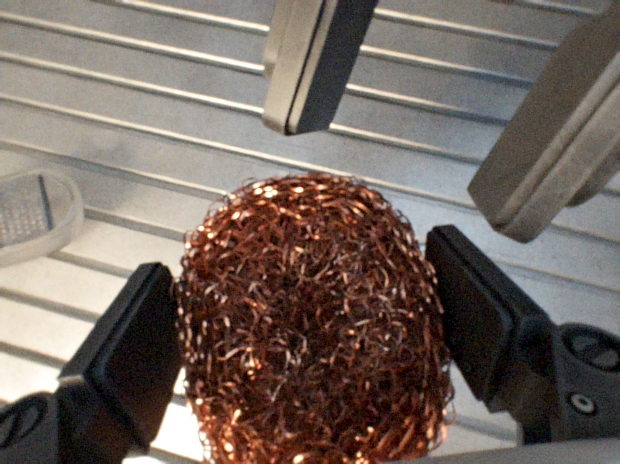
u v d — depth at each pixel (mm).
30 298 280
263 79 294
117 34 307
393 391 75
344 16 55
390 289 82
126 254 271
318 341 85
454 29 300
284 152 281
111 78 301
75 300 266
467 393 243
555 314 250
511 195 51
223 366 80
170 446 244
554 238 260
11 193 227
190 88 295
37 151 303
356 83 290
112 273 272
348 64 72
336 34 55
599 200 264
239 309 88
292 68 53
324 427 79
